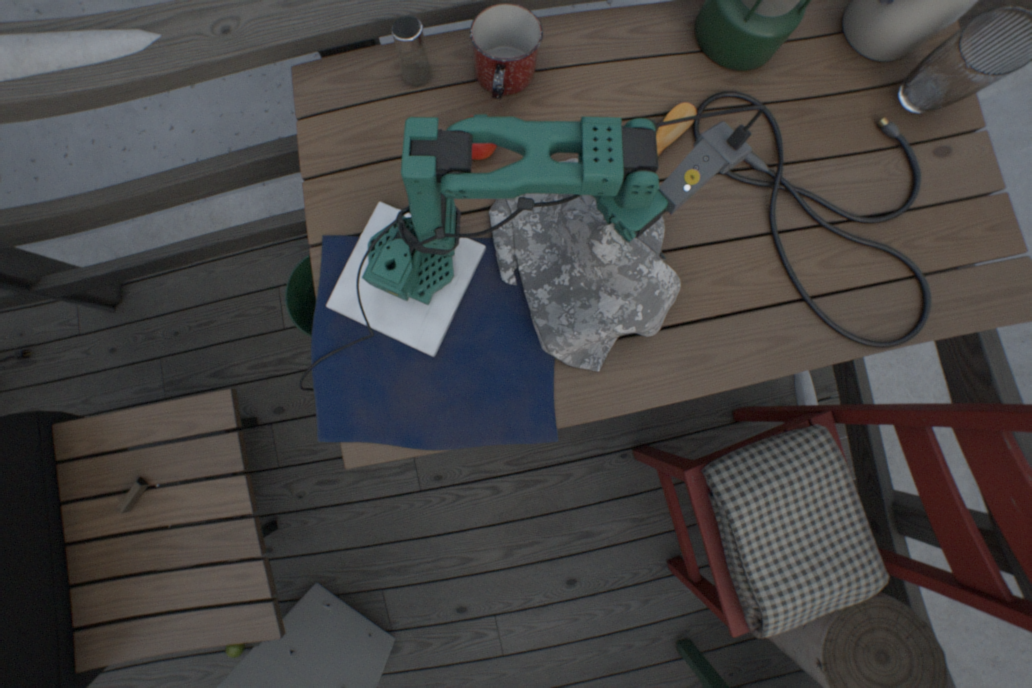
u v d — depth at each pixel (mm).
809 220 593
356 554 1406
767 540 903
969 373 847
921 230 591
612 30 621
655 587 1390
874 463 1122
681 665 1364
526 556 1404
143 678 1368
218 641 637
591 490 1421
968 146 602
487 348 578
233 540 652
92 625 650
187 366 1464
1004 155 1450
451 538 1410
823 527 905
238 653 1327
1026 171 1418
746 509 907
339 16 583
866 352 575
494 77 538
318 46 605
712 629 1374
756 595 883
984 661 1363
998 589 788
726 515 941
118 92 592
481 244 577
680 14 623
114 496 659
